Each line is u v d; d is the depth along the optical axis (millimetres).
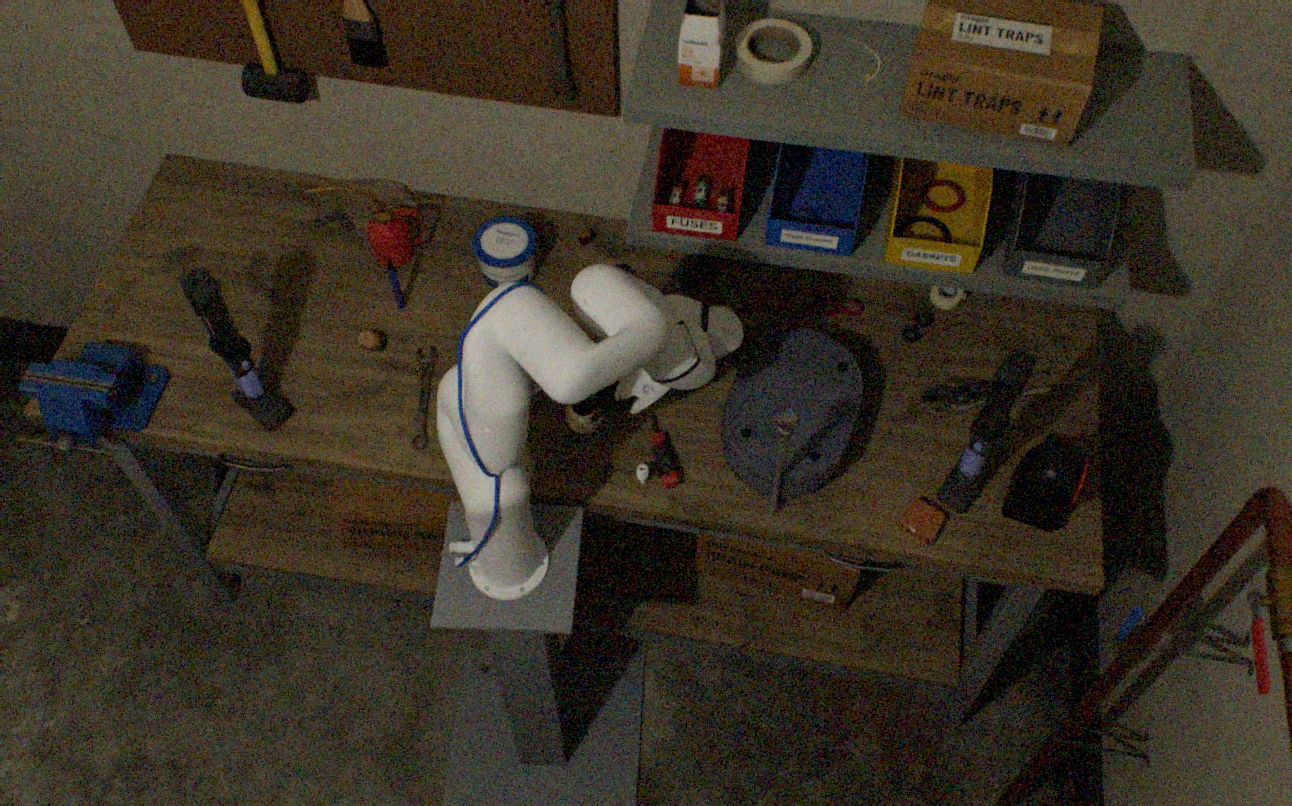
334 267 2283
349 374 2150
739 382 2012
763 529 1985
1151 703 2245
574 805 2600
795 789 2632
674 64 1827
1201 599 2078
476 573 1914
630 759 2652
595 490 2022
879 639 2555
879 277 1985
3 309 3049
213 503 3009
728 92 1795
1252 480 1942
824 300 2234
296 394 2127
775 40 1853
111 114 2378
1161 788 2138
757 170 2080
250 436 2080
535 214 2358
